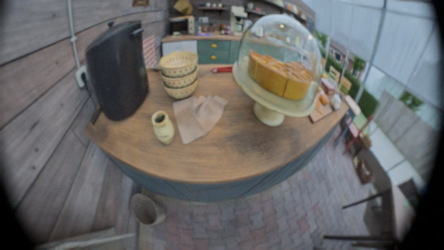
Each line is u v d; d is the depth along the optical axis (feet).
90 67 0.521
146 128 1.050
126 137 0.874
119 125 0.965
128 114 1.060
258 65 0.908
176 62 1.570
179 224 1.467
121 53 0.815
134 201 1.355
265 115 1.207
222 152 0.937
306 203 1.254
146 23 3.451
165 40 5.044
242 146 0.983
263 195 2.360
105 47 0.591
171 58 1.520
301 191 1.839
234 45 5.593
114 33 0.646
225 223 1.663
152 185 1.310
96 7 0.650
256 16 6.562
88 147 0.598
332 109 1.191
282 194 2.136
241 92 1.666
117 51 0.753
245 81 0.995
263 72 0.871
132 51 0.992
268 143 0.982
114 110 0.880
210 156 0.901
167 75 1.214
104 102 0.769
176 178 0.696
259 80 0.936
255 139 1.038
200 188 1.117
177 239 0.931
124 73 0.917
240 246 0.803
